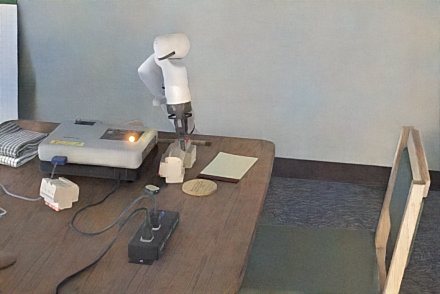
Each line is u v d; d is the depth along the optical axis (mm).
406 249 2857
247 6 4707
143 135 3102
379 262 3243
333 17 4642
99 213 2835
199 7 4756
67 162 3033
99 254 2609
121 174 2989
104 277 2497
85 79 5007
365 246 3224
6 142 3143
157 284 2467
